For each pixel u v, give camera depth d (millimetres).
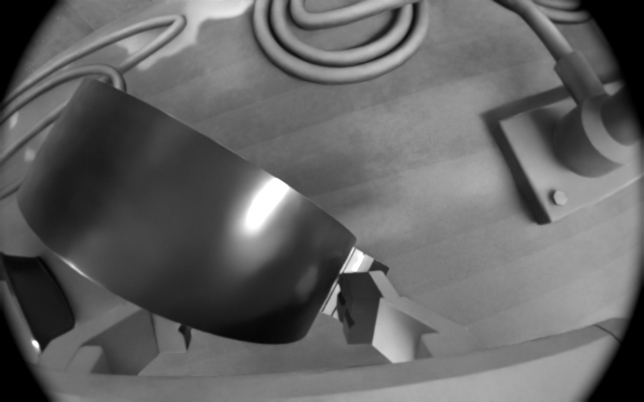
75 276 169
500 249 145
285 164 168
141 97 191
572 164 127
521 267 141
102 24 217
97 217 53
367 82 173
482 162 155
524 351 53
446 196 154
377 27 181
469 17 175
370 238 154
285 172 167
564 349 52
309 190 163
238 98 181
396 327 80
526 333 135
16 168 195
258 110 177
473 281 143
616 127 100
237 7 198
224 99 182
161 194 55
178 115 184
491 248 145
